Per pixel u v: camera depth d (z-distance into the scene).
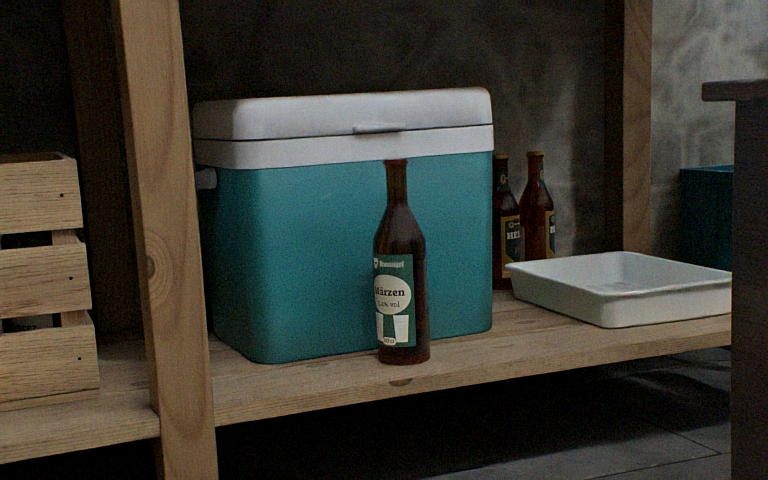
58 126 1.619
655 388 1.759
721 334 1.408
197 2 1.668
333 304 1.361
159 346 1.130
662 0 1.977
